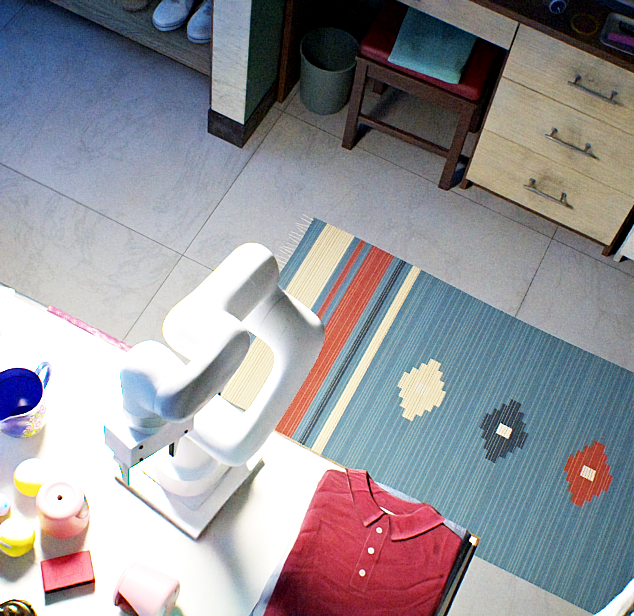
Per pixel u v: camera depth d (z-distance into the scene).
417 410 2.866
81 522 1.828
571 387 2.951
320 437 2.796
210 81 3.225
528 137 2.937
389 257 3.104
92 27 3.426
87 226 3.049
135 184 3.139
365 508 1.854
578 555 2.710
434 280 3.081
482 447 2.832
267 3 2.878
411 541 1.840
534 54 2.707
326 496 1.843
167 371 1.452
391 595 1.785
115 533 1.867
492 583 2.654
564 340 3.029
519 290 3.098
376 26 2.956
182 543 1.871
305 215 3.146
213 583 1.842
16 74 3.297
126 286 2.965
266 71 3.139
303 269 3.050
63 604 1.797
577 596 2.657
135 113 3.271
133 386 1.460
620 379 2.981
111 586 1.820
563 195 3.041
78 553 1.821
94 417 1.970
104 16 3.275
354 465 2.767
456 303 3.048
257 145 3.260
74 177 3.129
